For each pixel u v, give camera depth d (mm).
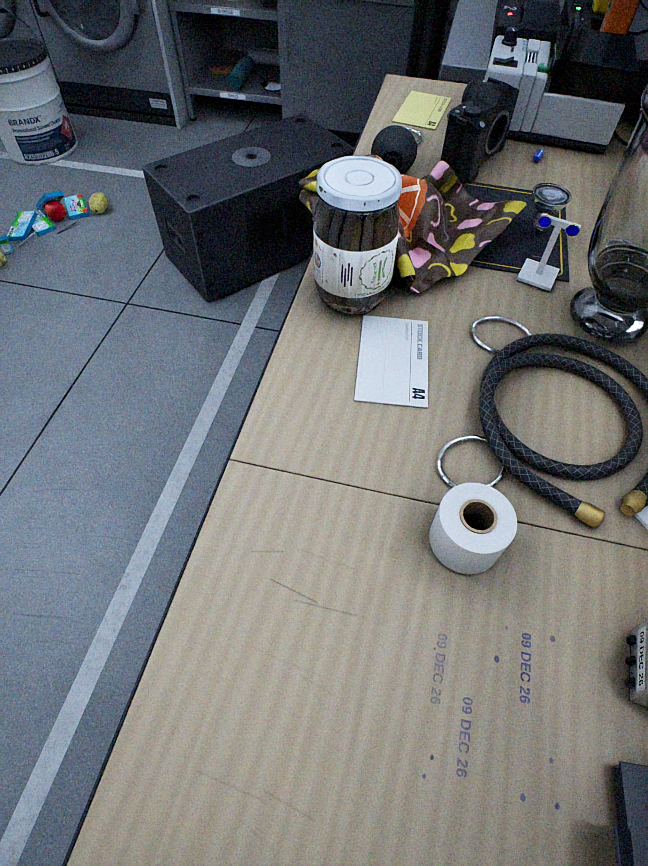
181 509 1413
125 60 2394
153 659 398
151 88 2472
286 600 426
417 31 2254
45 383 1653
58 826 1015
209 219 1620
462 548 404
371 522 466
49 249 2037
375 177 510
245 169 1698
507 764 363
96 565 1320
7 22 2335
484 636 412
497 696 387
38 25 2356
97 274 1956
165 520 1393
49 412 1589
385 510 473
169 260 2008
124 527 1380
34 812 1026
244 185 1644
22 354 1722
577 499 466
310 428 523
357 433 520
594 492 487
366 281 559
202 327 1805
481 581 437
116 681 1168
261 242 1879
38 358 1713
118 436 1543
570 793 353
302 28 2120
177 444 1531
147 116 2597
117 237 2086
